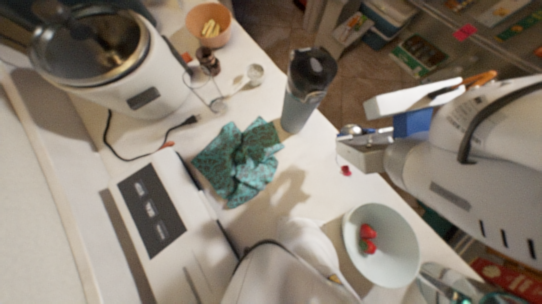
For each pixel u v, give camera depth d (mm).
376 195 415
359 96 1524
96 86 323
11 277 244
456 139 108
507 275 639
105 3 356
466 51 1428
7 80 400
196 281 305
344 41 1400
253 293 100
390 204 409
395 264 336
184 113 485
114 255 330
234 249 363
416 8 1350
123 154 449
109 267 312
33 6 274
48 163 344
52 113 420
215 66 481
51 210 314
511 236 101
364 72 1602
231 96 458
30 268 259
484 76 129
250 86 511
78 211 327
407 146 166
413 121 175
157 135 465
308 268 163
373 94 1529
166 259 315
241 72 527
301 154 446
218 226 355
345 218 350
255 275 116
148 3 614
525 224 95
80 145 421
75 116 469
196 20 530
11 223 271
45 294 255
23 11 391
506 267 720
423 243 386
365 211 391
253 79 485
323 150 449
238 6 1870
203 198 364
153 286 304
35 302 246
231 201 391
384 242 372
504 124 80
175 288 302
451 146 115
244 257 166
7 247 255
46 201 317
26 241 271
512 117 78
